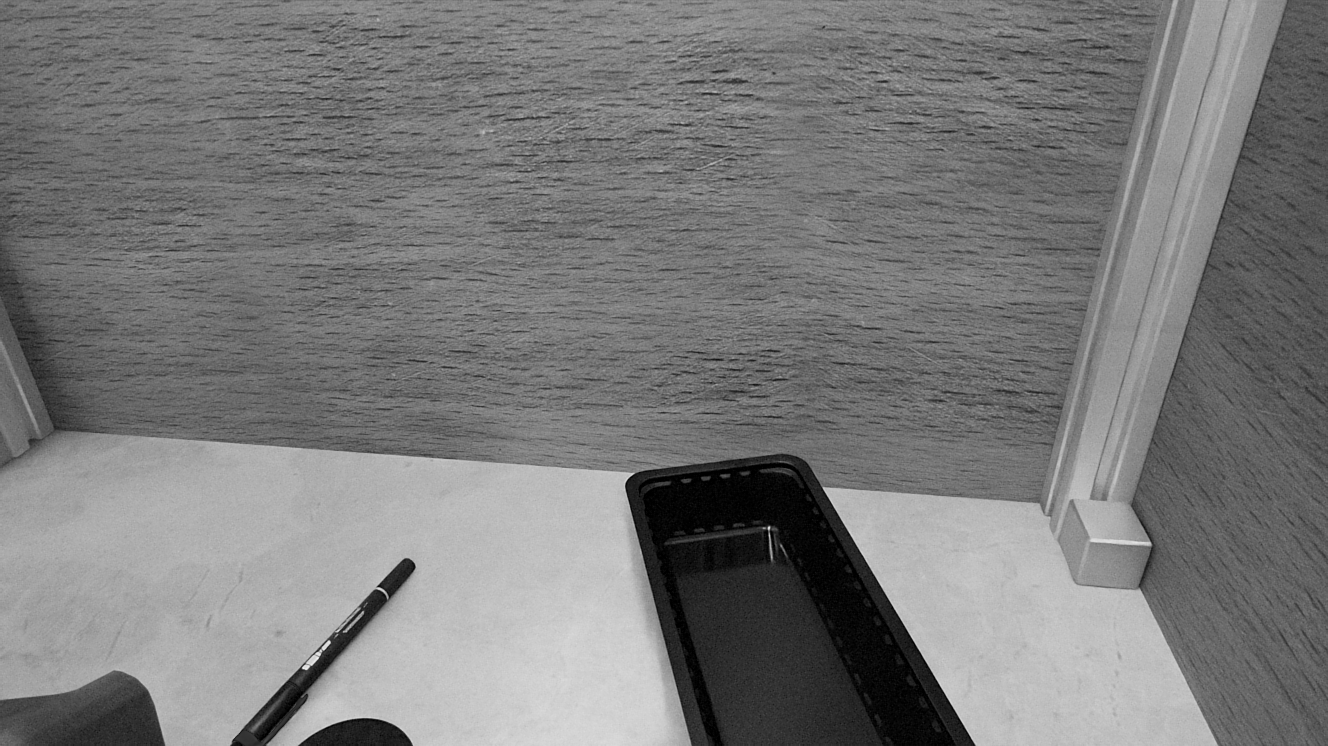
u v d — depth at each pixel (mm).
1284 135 389
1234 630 408
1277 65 398
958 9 449
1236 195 427
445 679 459
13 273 616
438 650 477
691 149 504
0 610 509
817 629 485
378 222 555
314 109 526
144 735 89
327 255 572
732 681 454
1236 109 416
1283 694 367
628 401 593
